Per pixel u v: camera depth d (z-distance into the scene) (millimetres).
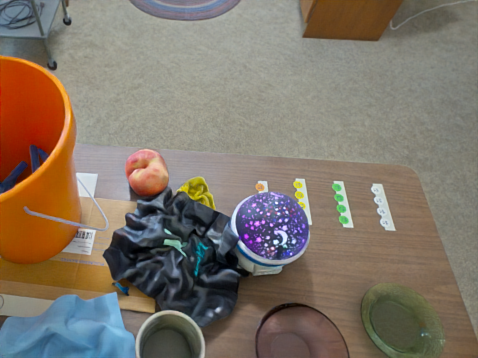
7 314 585
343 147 1694
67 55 2037
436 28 2160
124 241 626
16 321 556
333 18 1995
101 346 535
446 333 569
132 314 585
